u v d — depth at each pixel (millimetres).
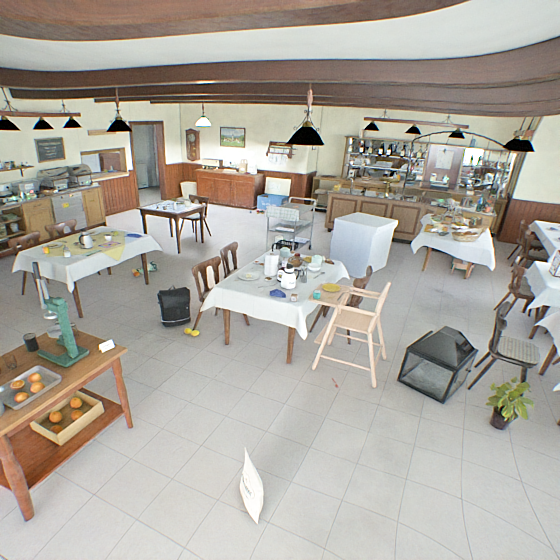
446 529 2038
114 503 2097
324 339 3215
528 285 4213
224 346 3665
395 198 6661
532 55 1811
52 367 2122
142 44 1856
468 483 2293
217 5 841
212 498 2168
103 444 2504
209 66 2505
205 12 859
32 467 2074
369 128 7062
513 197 6921
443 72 1958
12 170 5918
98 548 1896
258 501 1954
